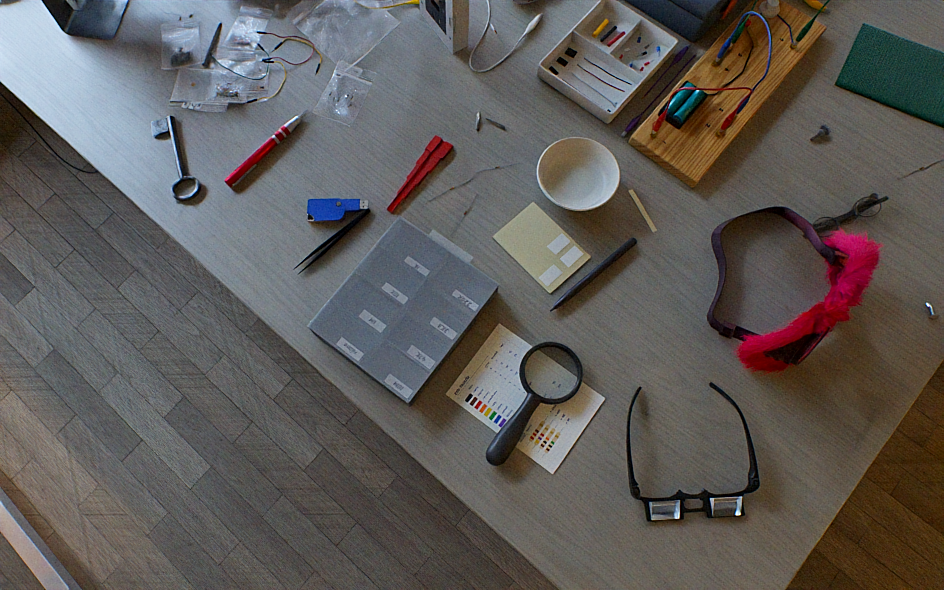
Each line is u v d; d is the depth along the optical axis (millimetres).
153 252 1572
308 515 1379
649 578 622
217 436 1436
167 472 1418
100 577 1361
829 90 767
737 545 627
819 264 705
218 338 1501
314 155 773
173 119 788
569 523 640
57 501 1411
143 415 1457
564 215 736
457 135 772
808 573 1301
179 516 1390
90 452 1438
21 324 1534
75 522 1396
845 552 1309
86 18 845
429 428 674
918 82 762
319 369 697
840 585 1292
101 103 809
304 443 1423
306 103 795
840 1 803
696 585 619
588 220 733
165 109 802
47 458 1439
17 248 1593
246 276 732
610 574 625
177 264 1560
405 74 800
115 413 1461
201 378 1476
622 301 703
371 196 754
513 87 788
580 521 640
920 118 750
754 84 756
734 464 649
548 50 801
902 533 1314
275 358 1481
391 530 1362
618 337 692
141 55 827
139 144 789
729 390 671
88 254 1579
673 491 644
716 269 709
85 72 824
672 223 727
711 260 712
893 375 667
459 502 1372
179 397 1465
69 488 1417
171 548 1371
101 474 1423
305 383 1461
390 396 685
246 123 790
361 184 759
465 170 758
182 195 766
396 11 829
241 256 739
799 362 651
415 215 744
